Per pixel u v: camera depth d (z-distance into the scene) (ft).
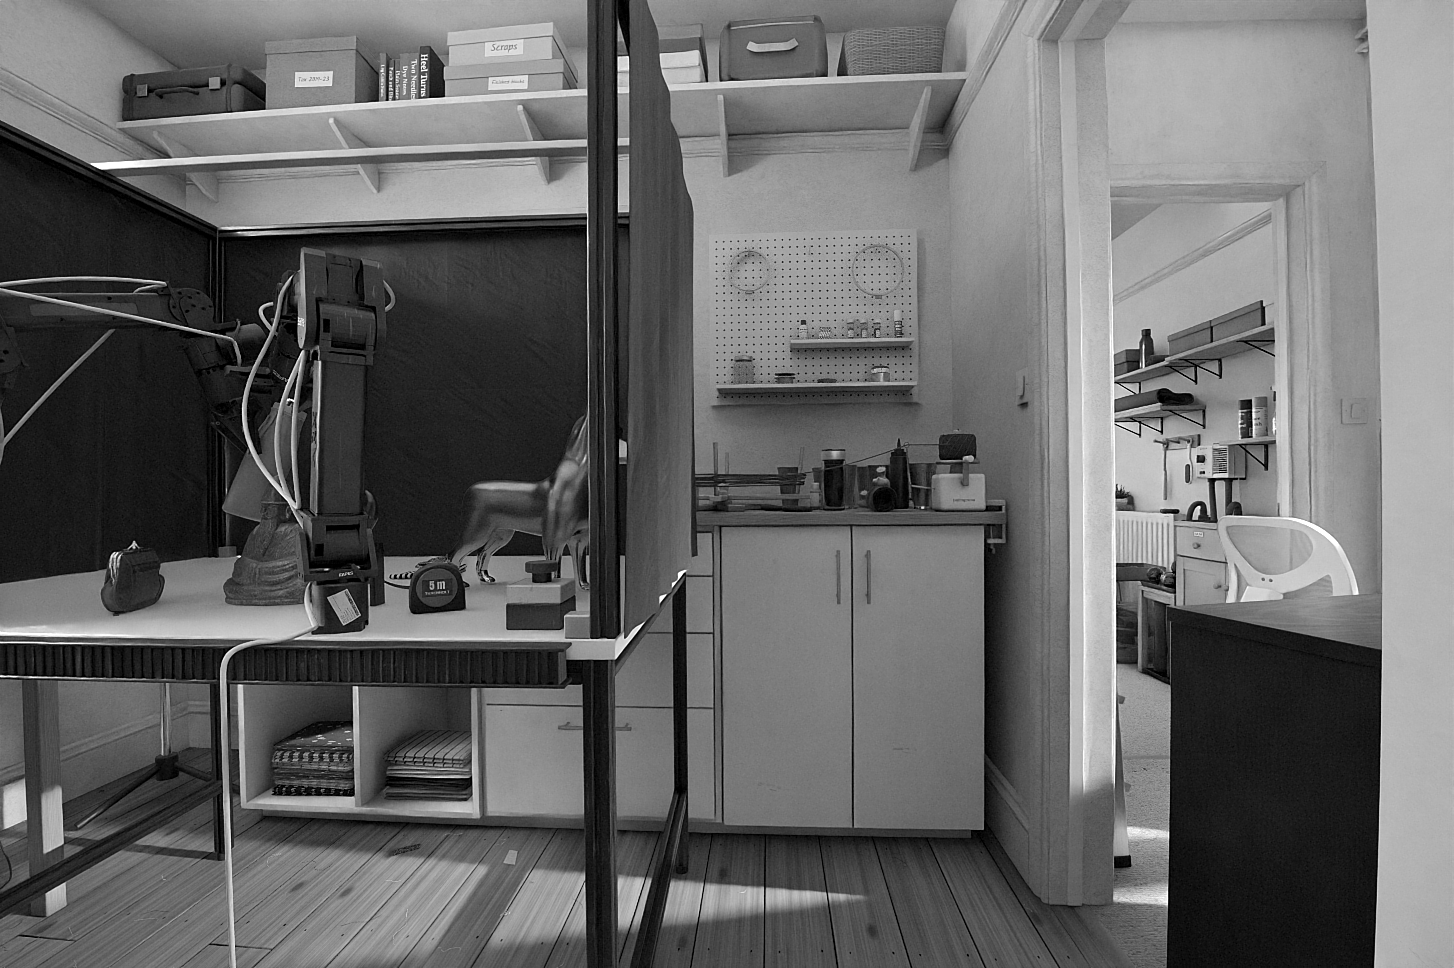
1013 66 5.372
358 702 5.954
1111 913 4.687
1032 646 5.000
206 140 7.324
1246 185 7.135
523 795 5.845
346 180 7.815
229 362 3.540
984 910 4.763
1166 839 5.667
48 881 3.983
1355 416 7.015
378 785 6.233
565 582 2.642
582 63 7.625
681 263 4.436
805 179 7.455
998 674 5.917
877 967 4.203
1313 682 3.043
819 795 5.667
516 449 5.511
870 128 7.323
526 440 5.517
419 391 5.545
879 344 7.221
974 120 6.416
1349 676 2.888
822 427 7.443
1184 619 3.730
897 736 5.623
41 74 6.247
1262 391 9.593
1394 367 1.808
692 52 6.583
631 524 2.538
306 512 2.569
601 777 2.431
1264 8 6.940
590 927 2.433
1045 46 4.811
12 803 5.921
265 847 5.645
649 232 2.967
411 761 6.118
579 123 7.175
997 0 5.700
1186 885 3.716
